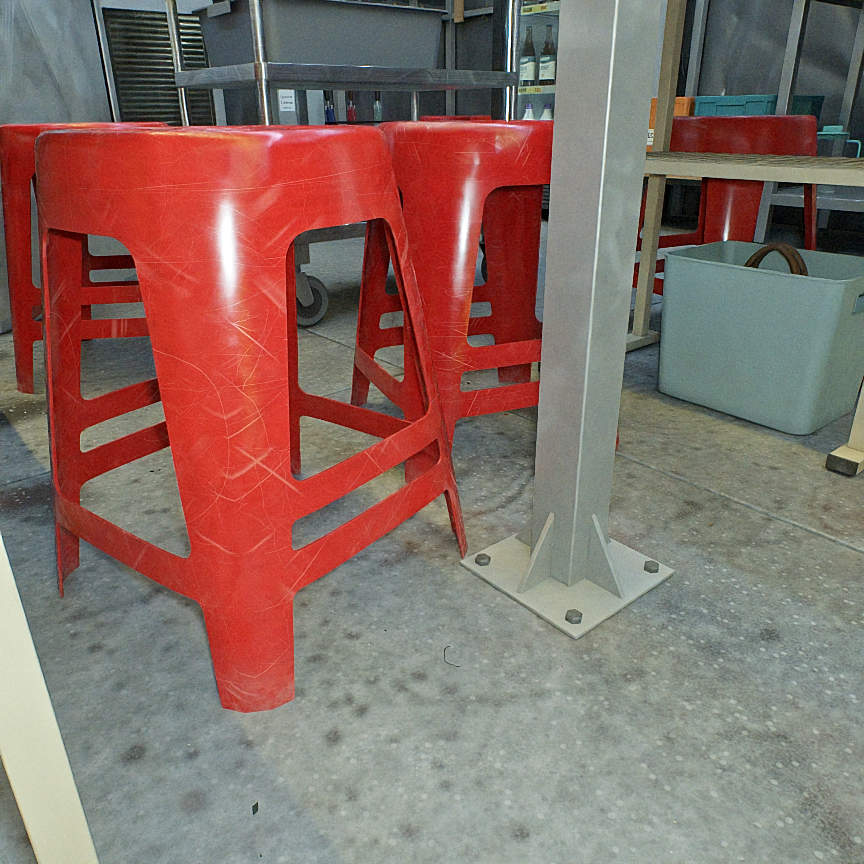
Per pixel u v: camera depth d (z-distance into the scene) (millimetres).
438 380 936
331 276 2276
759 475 1007
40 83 1726
